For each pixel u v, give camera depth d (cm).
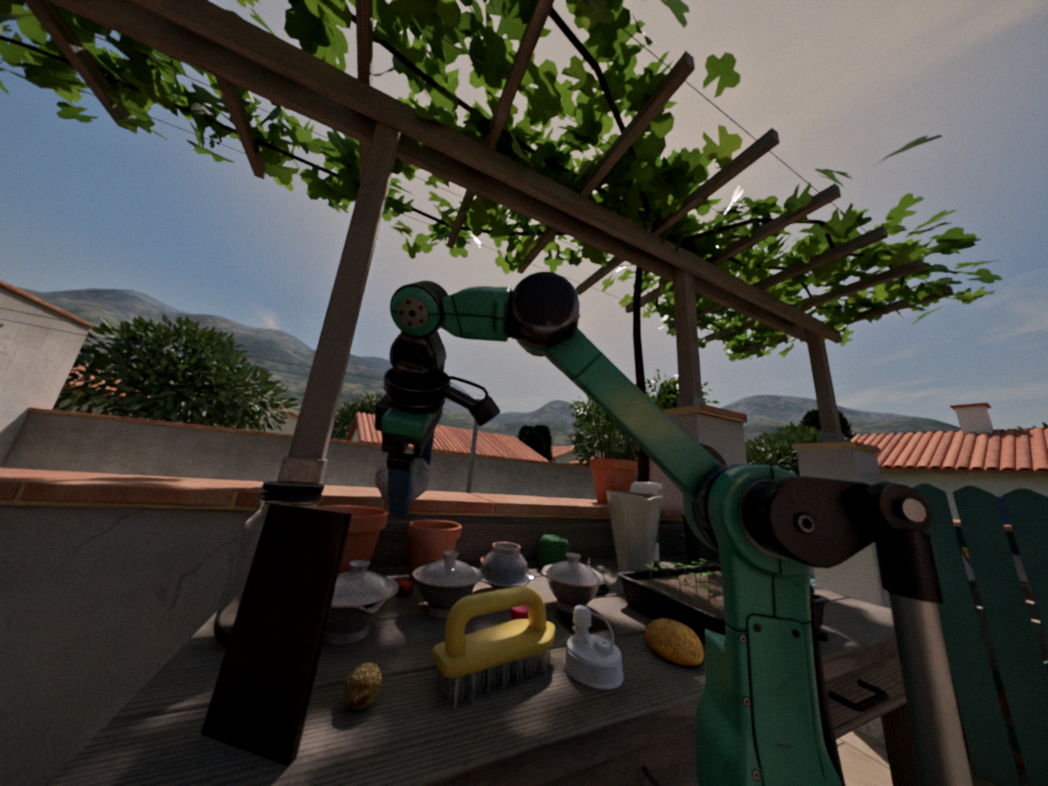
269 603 27.0
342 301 83.7
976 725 126.1
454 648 31.9
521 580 55.3
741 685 17.2
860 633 55.0
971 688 128.6
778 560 18.0
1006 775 119.3
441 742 26.1
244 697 25.1
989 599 129.6
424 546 60.1
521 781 25.6
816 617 18.3
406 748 25.3
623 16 80.7
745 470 19.4
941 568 140.3
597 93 106.7
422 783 22.9
